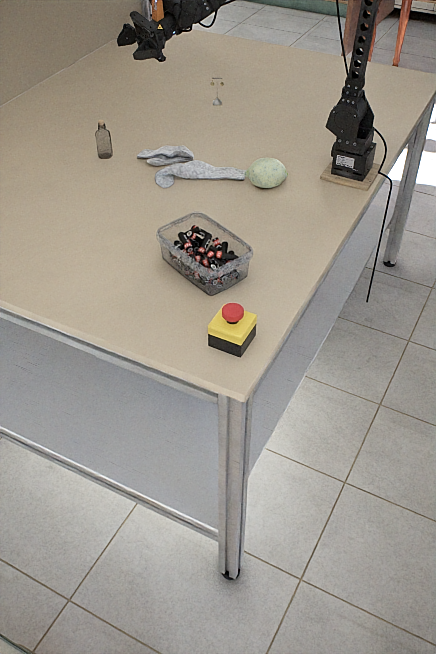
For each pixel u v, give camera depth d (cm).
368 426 201.8
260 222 148.5
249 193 157.4
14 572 167.9
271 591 164.0
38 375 186.5
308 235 144.7
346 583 165.4
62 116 188.3
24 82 199.3
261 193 157.4
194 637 155.8
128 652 153.3
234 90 200.5
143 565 169.3
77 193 157.9
